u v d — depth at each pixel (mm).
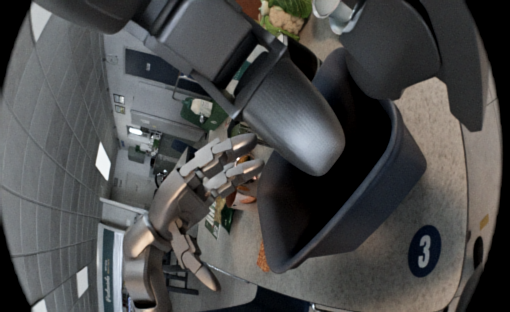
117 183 8772
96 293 5393
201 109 1075
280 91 69
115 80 4544
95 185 5505
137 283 253
